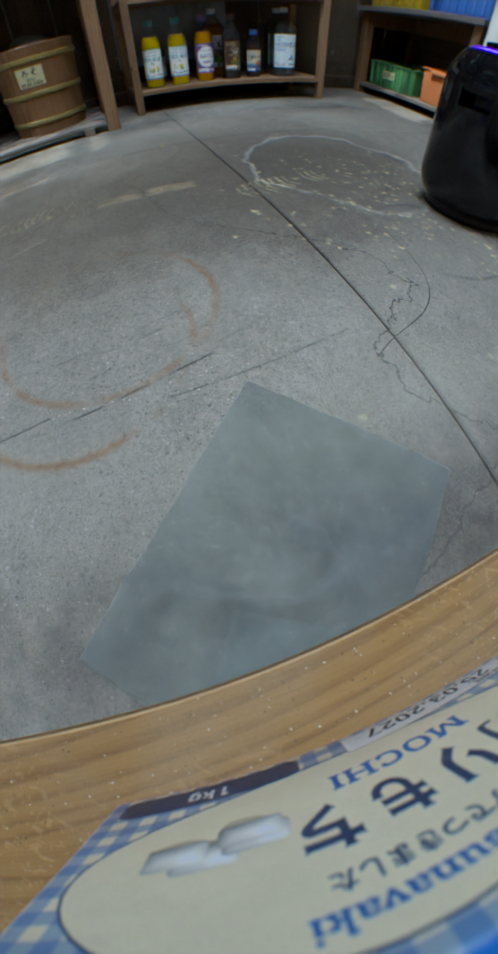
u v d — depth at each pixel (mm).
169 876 61
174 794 118
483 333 468
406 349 448
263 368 428
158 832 86
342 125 993
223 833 79
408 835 54
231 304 483
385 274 524
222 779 124
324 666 147
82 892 56
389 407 403
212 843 74
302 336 453
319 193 668
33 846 103
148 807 108
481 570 164
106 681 275
